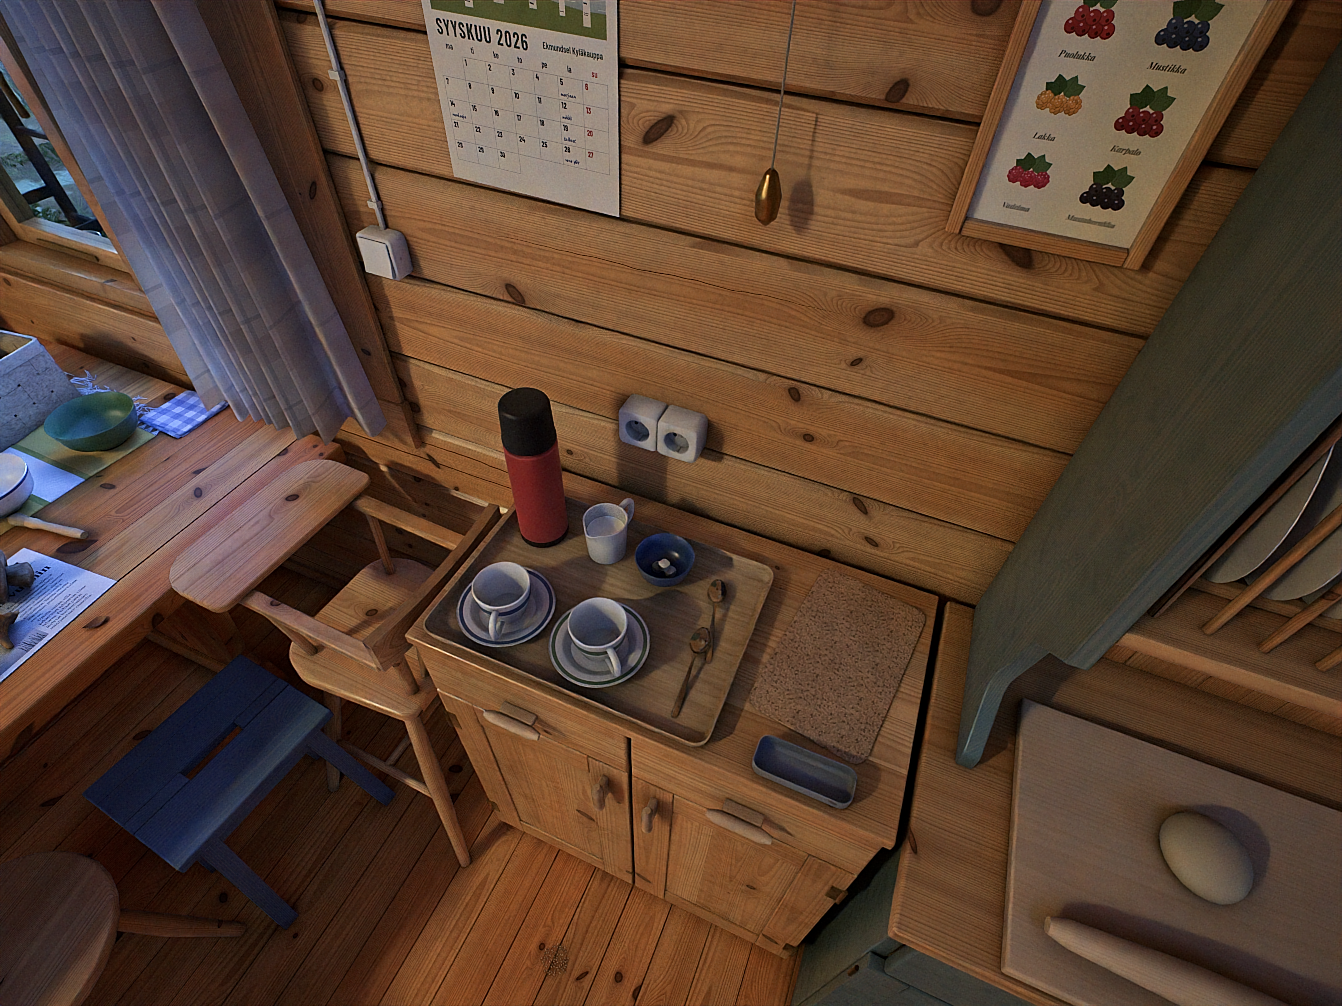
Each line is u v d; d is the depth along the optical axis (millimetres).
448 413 1220
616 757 942
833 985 1013
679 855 1161
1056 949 691
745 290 816
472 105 788
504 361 1068
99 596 1106
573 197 818
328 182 945
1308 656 546
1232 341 488
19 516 1190
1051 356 725
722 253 796
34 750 1647
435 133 837
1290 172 485
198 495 1271
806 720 869
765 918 1217
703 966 1398
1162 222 589
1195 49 516
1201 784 816
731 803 877
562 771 1099
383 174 913
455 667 951
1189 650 545
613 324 931
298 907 1442
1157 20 513
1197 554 476
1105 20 525
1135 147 570
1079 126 576
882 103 632
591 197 809
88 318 1465
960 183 648
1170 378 575
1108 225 616
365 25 785
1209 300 549
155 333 1396
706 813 869
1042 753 835
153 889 1453
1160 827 779
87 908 1043
